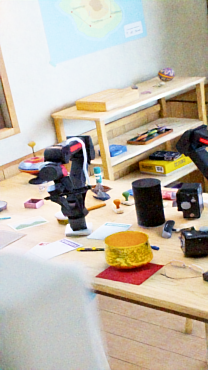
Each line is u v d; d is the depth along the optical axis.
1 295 0.358
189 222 2.532
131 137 3.756
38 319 0.361
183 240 2.251
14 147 3.277
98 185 2.946
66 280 0.372
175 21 3.976
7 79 3.137
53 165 2.308
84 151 2.474
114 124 3.757
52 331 0.371
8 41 3.104
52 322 0.370
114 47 3.639
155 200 2.471
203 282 2.094
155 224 2.517
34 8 3.172
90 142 2.549
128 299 2.226
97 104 3.322
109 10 3.544
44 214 2.786
